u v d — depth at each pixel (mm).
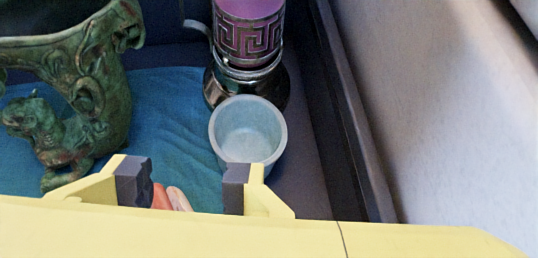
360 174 273
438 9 191
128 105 338
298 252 88
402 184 246
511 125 145
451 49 183
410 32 223
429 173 211
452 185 189
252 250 88
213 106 405
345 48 339
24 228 91
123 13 279
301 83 440
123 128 343
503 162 151
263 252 87
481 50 162
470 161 174
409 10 222
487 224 163
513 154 145
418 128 221
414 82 222
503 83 150
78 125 340
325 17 343
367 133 275
